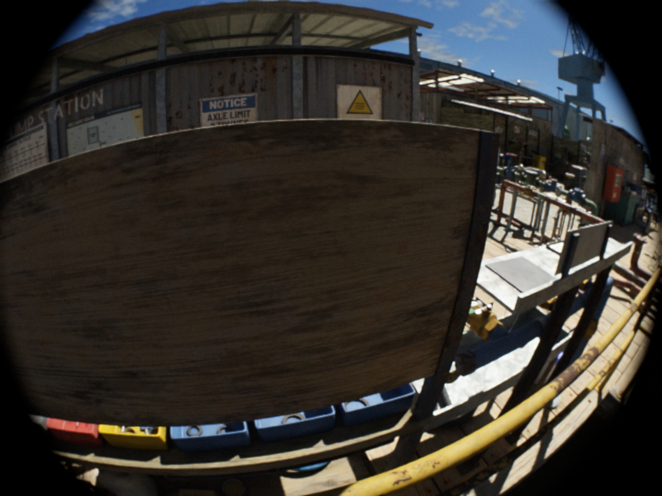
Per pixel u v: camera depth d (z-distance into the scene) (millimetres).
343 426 611
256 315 369
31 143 1711
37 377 299
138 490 669
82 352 314
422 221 385
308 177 321
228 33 2942
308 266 363
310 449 553
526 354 1278
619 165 4683
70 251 265
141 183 269
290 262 354
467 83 9147
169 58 1930
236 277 342
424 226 389
